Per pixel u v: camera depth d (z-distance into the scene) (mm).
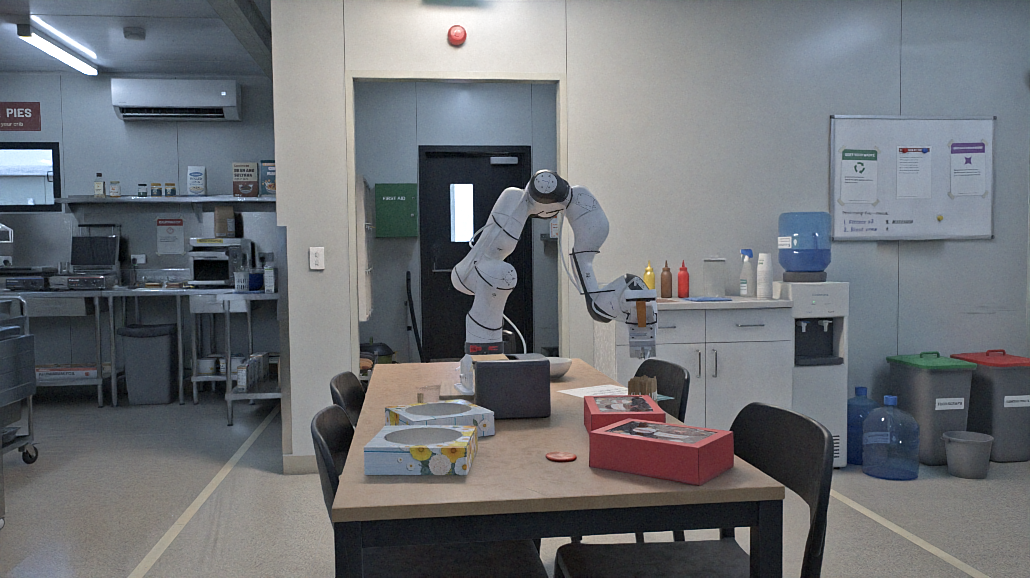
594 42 4422
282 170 4260
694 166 4522
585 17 4410
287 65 4237
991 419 4391
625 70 4450
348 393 2543
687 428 1634
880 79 4626
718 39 4503
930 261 4716
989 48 4696
